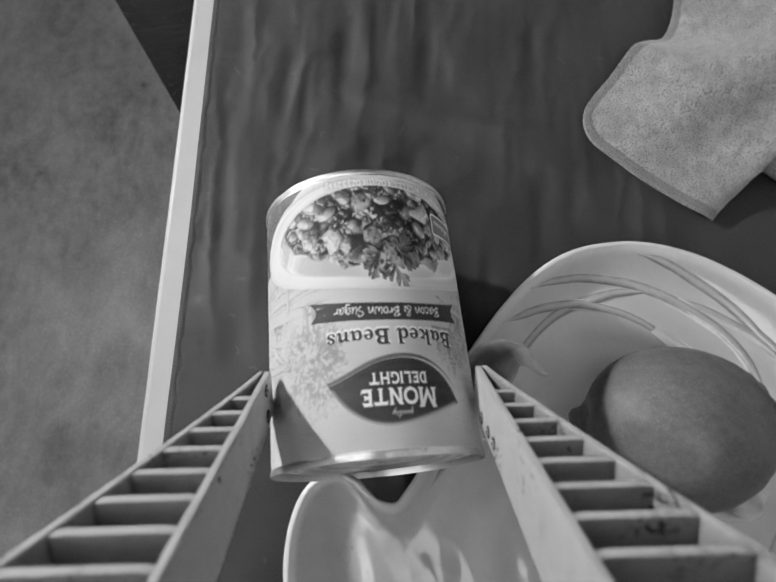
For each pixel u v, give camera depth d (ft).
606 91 0.961
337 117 0.951
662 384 0.644
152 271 3.856
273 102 0.955
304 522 0.740
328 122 0.948
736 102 0.893
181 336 0.846
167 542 0.330
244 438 0.479
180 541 0.319
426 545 0.757
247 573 0.764
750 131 0.901
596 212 0.919
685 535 0.337
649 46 0.938
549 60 0.993
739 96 0.889
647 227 0.914
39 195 3.978
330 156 0.931
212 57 0.975
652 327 0.843
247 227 0.895
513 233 0.905
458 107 0.963
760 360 0.836
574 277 0.846
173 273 0.874
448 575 0.749
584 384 0.820
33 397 3.615
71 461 3.520
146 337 3.736
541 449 0.436
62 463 3.515
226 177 0.916
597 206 0.922
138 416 3.602
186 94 0.957
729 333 0.845
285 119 0.947
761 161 0.896
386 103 0.961
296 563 0.721
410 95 0.966
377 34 0.997
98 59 4.281
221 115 0.946
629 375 0.676
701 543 0.335
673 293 0.858
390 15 1.008
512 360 0.821
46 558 0.328
